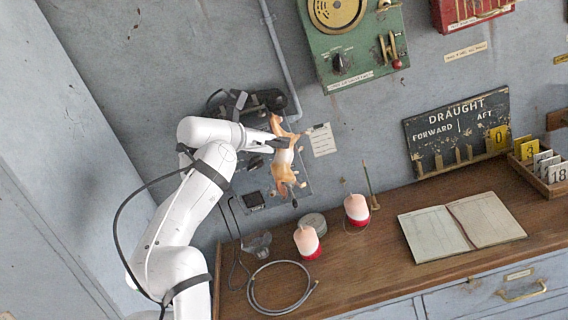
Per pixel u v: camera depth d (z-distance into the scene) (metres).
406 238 1.296
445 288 1.191
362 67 1.180
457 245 1.206
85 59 1.217
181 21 1.187
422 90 1.347
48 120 0.991
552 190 1.223
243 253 1.488
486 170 1.438
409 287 1.154
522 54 1.314
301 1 1.082
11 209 0.865
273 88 1.250
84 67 1.228
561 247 1.123
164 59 1.235
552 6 1.249
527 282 1.205
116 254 1.090
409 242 1.270
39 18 1.099
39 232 0.899
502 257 1.135
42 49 1.065
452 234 1.245
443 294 1.201
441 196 1.404
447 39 1.272
